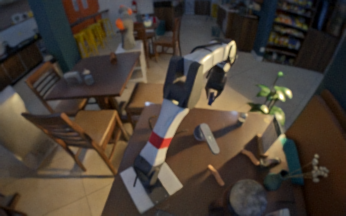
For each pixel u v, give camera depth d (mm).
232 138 650
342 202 347
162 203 467
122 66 1231
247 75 2432
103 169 1311
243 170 534
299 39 2402
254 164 546
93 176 1254
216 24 5589
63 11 1983
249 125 698
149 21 2301
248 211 289
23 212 852
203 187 502
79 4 3792
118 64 1270
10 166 1239
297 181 644
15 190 1033
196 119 747
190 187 505
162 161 439
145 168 418
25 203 958
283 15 2145
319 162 571
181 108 367
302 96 1976
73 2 3832
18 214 784
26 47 3074
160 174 539
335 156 464
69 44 2320
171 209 451
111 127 1168
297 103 1856
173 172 553
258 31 2684
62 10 1948
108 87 1003
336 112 525
